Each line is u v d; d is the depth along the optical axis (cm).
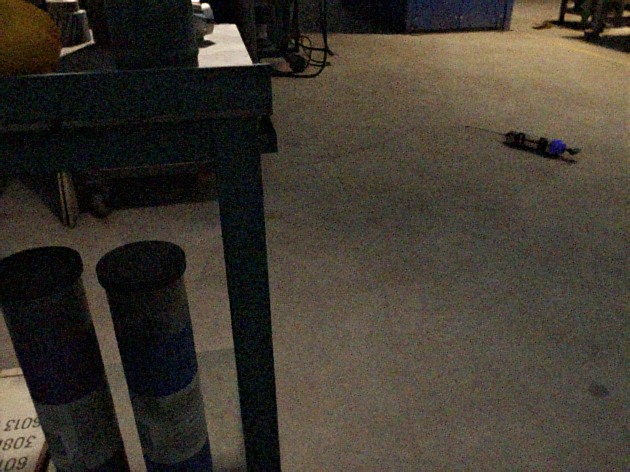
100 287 164.9
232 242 44.8
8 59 42.8
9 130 36.7
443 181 233.5
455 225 197.8
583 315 150.1
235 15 204.6
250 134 41.0
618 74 408.8
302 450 111.6
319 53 496.6
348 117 318.4
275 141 206.1
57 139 38.6
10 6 45.2
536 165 248.6
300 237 191.1
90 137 39.0
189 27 41.0
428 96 358.4
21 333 55.5
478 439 113.5
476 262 175.2
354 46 526.7
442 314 151.2
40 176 243.4
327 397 124.4
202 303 157.0
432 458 109.5
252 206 43.7
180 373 60.9
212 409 89.3
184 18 40.3
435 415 119.3
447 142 277.8
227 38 67.2
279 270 172.2
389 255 179.6
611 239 187.5
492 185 229.2
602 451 110.5
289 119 316.1
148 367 58.7
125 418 87.8
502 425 116.7
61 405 60.0
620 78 397.4
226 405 90.1
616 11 603.3
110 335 144.7
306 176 240.1
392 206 212.3
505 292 160.2
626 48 502.0
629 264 173.1
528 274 168.6
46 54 43.5
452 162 253.1
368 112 327.0
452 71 424.1
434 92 367.4
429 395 124.6
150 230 196.9
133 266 56.1
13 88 35.6
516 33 586.2
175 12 39.5
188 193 225.3
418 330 145.2
